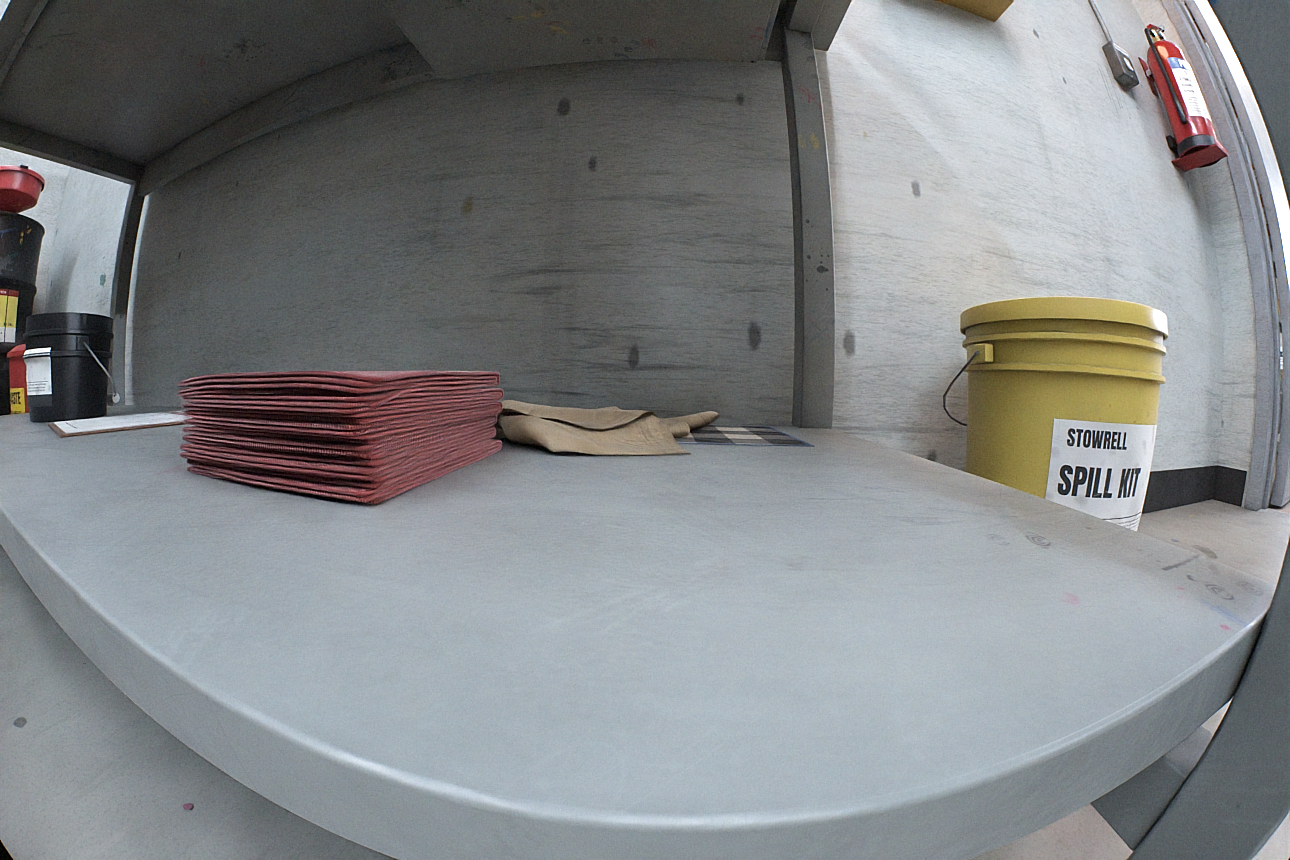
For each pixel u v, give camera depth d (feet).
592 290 2.179
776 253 2.127
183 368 2.336
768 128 2.070
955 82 1.969
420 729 0.182
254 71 1.580
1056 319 1.170
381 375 0.606
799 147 1.748
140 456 0.648
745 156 2.090
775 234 2.119
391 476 0.606
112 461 0.559
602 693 0.234
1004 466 1.411
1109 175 1.933
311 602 0.285
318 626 0.255
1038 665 0.206
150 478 0.509
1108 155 1.916
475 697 0.217
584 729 0.201
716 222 2.127
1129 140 1.875
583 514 0.598
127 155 1.667
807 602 0.349
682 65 2.056
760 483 0.806
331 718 0.171
